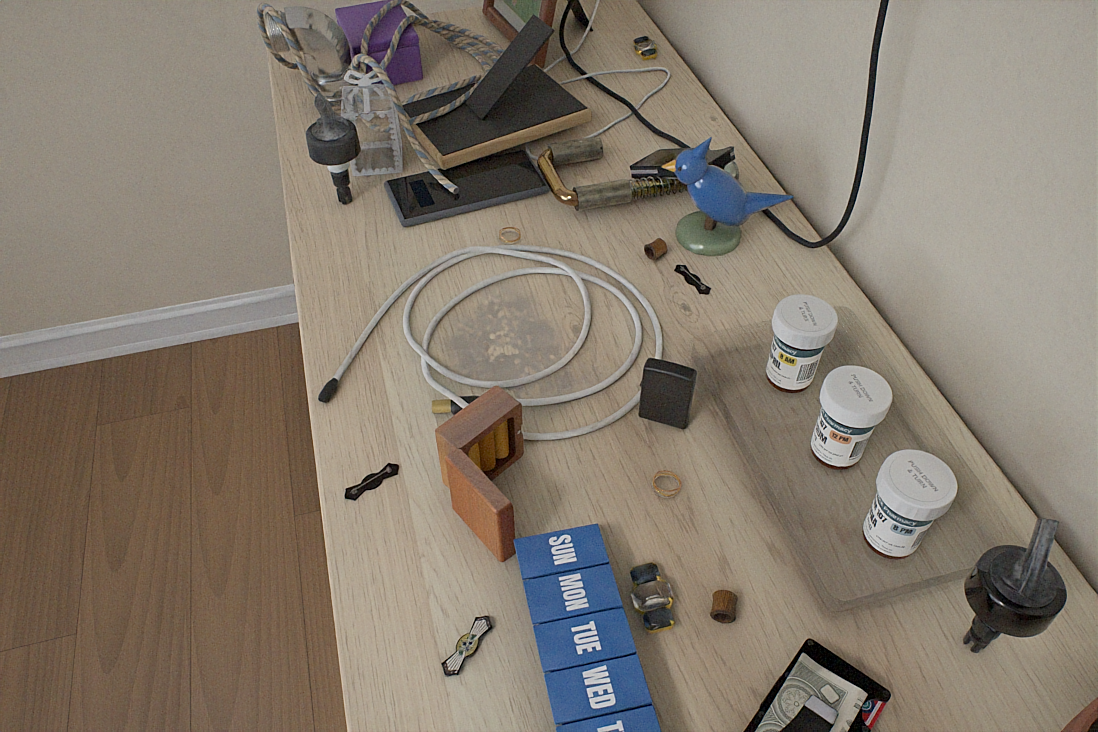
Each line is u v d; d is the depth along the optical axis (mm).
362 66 951
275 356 1853
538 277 777
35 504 1604
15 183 1551
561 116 901
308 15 892
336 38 911
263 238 1767
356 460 642
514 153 893
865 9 708
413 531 600
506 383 684
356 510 612
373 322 733
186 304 1826
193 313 1838
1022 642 541
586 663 508
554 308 749
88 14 1388
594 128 939
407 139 929
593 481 626
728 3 939
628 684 498
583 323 736
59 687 1370
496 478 629
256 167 1652
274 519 1576
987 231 622
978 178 621
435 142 884
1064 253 558
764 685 524
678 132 932
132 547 1540
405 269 786
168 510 1592
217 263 1780
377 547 592
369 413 672
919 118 670
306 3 1464
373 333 731
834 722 495
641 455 642
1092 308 545
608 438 653
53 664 1396
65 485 1633
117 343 1845
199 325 1868
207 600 1469
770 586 568
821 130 809
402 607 561
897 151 705
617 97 968
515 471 633
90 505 1602
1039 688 521
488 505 543
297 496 1610
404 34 974
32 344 1791
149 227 1682
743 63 933
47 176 1558
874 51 649
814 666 519
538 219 833
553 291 764
